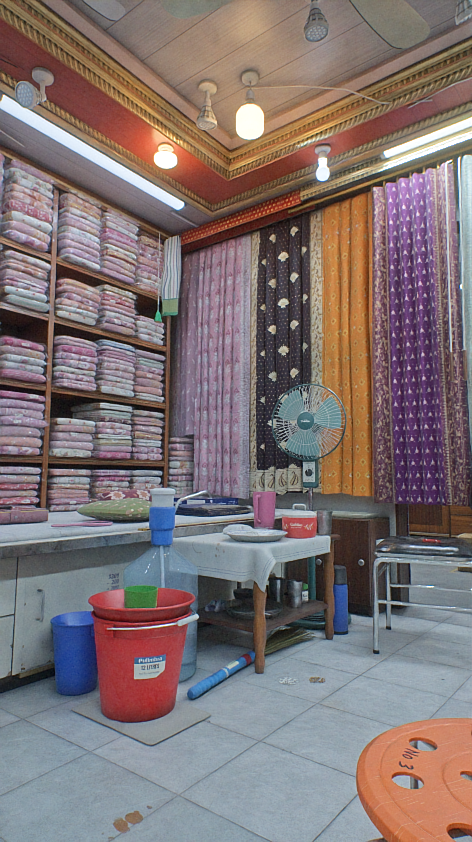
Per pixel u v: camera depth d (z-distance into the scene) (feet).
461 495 8.391
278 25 7.279
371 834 3.486
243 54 7.766
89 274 10.564
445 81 7.565
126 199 10.885
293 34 7.422
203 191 10.535
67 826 3.551
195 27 7.319
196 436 12.160
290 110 8.826
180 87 8.415
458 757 1.660
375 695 5.683
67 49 7.159
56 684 5.719
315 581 8.759
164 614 5.034
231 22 7.236
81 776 4.130
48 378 9.697
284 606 7.467
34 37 6.855
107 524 6.792
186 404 12.350
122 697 4.965
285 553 6.598
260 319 11.299
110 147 9.057
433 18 7.177
